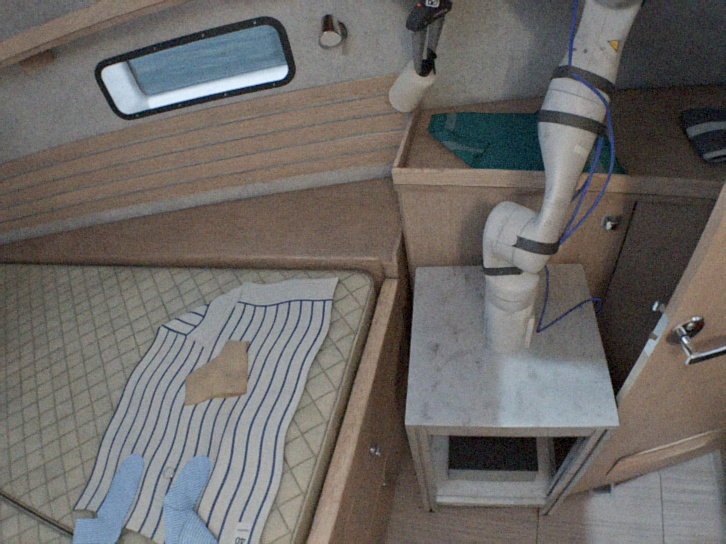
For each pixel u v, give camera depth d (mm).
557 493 1051
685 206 816
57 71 1068
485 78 1120
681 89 1079
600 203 874
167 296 1140
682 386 763
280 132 1232
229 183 1358
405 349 1296
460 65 1096
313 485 772
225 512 725
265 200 1376
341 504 797
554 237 646
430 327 945
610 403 754
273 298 1060
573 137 586
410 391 851
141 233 1381
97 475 804
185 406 891
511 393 809
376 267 1090
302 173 1335
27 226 1470
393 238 1155
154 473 791
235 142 1252
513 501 1171
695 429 992
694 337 627
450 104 1177
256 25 1013
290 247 1201
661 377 716
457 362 876
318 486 792
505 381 828
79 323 1131
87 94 1126
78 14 836
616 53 573
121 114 1173
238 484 759
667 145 916
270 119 1201
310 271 1119
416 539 1266
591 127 577
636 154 910
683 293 539
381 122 1211
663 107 1027
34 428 910
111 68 1117
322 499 781
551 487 1092
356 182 1356
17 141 1219
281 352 947
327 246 1178
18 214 1426
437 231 1054
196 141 1246
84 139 1225
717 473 1183
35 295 1251
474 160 977
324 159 1300
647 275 979
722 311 583
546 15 990
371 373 950
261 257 1145
